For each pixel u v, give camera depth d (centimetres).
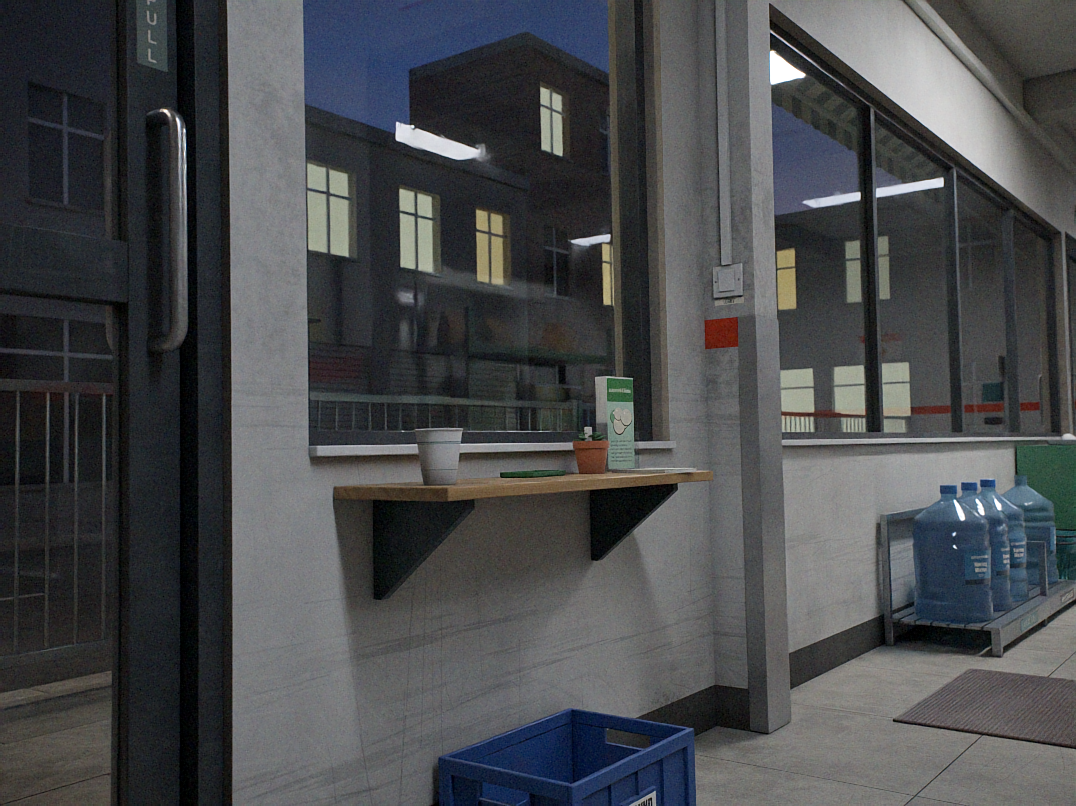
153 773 151.5
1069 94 608.7
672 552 264.4
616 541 230.1
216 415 158.0
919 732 270.5
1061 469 555.1
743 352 276.6
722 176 280.2
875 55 408.9
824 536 346.7
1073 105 607.2
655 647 255.6
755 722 272.2
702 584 276.6
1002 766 242.0
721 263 279.8
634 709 246.6
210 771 154.8
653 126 271.0
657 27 271.1
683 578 268.4
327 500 172.4
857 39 392.8
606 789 179.9
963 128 511.5
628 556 247.4
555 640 222.3
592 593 234.4
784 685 279.0
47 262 141.9
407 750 185.1
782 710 277.3
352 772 174.5
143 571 151.4
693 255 280.4
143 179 154.1
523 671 212.9
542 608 219.0
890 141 633.1
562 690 223.6
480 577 203.2
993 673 334.8
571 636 227.1
